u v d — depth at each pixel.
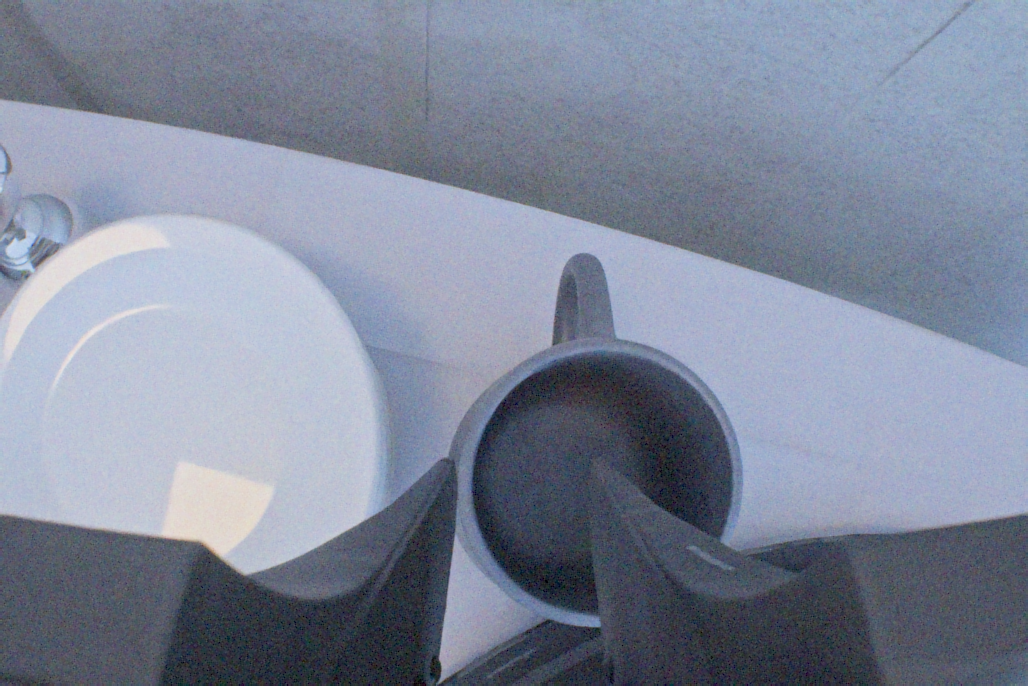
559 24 0.350
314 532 0.194
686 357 0.291
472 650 0.261
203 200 0.283
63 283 0.197
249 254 0.204
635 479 0.270
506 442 0.269
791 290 0.303
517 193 0.582
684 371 0.201
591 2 0.326
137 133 0.286
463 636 0.261
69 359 0.200
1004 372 0.309
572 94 0.414
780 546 0.259
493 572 0.186
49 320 0.196
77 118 0.285
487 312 0.286
